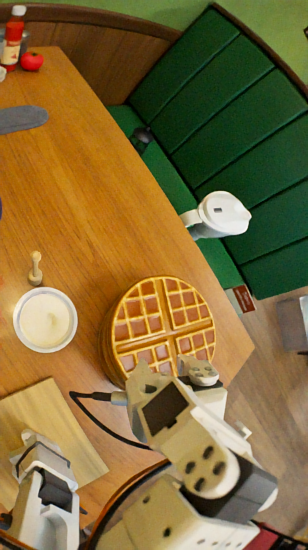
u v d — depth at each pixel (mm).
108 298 356
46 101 371
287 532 1350
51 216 335
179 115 799
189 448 81
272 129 633
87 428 283
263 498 65
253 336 1618
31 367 268
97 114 435
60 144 370
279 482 1439
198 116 758
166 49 668
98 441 284
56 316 280
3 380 242
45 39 387
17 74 340
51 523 104
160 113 841
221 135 749
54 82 391
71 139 385
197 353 331
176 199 886
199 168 869
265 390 1565
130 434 312
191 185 929
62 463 187
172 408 102
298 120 566
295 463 1609
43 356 281
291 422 1676
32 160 334
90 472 253
